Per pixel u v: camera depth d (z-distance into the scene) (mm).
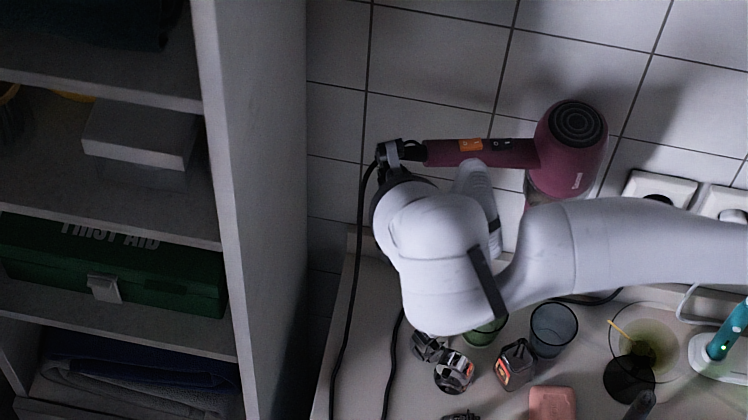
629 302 1601
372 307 1581
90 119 1046
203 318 1316
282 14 1074
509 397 1521
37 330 1547
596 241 827
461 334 1566
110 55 902
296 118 1302
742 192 1349
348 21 1228
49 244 1254
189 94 886
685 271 840
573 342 1569
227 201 1003
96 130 1040
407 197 960
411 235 825
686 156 1321
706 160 1320
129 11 856
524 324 1579
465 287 825
